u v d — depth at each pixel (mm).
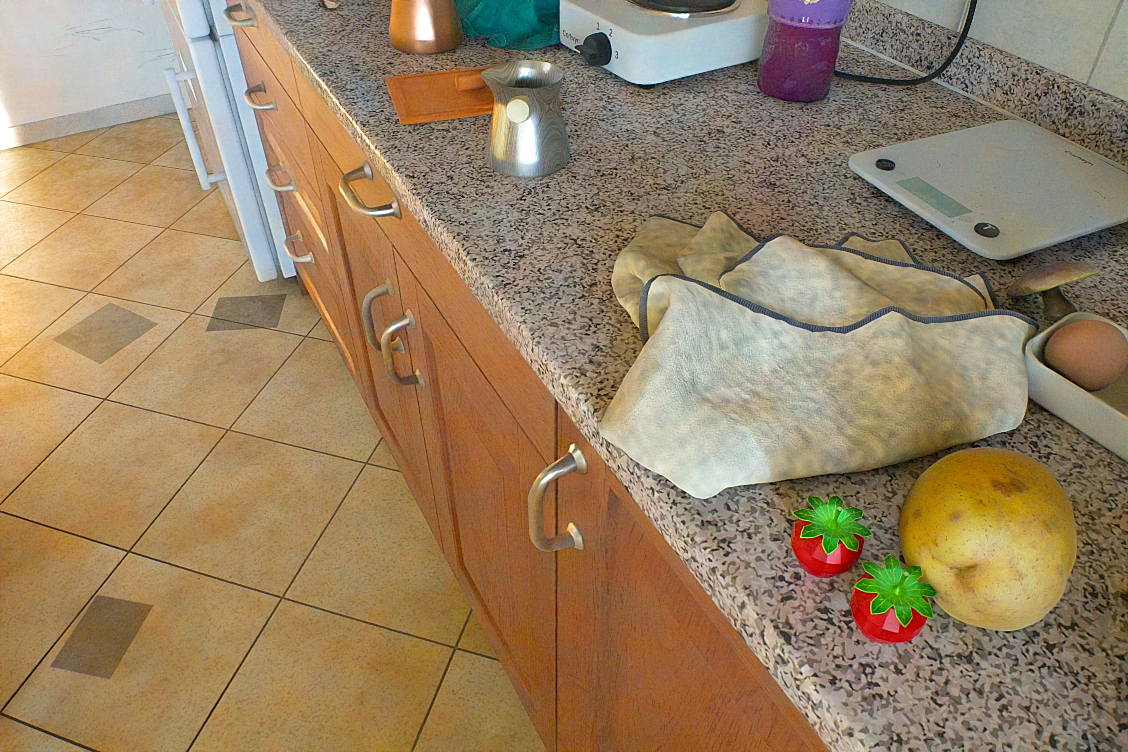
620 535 577
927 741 310
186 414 1708
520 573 892
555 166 655
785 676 346
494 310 545
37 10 2490
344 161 989
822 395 428
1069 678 330
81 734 1183
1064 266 490
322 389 1771
